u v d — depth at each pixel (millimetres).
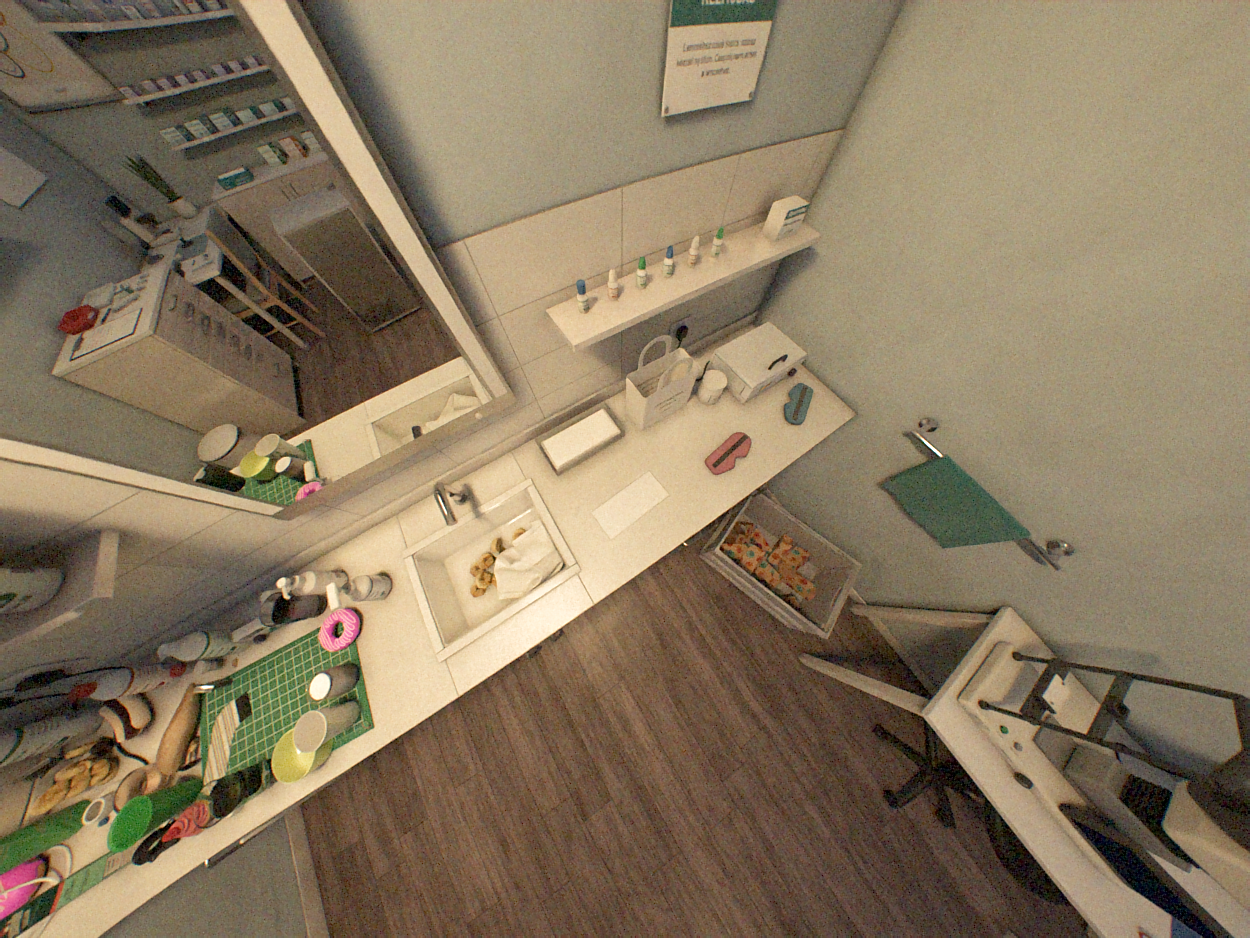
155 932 721
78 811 545
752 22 387
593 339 594
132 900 506
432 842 1134
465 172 374
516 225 459
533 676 1409
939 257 639
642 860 1121
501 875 1095
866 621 1501
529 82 335
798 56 467
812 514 1509
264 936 866
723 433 989
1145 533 540
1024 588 802
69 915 499
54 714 631
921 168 585
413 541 839
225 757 607
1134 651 630
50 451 299
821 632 1213
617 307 622
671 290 645
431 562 867
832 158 710
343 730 644
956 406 758
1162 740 649
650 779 1240
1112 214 413
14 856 487
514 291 547
